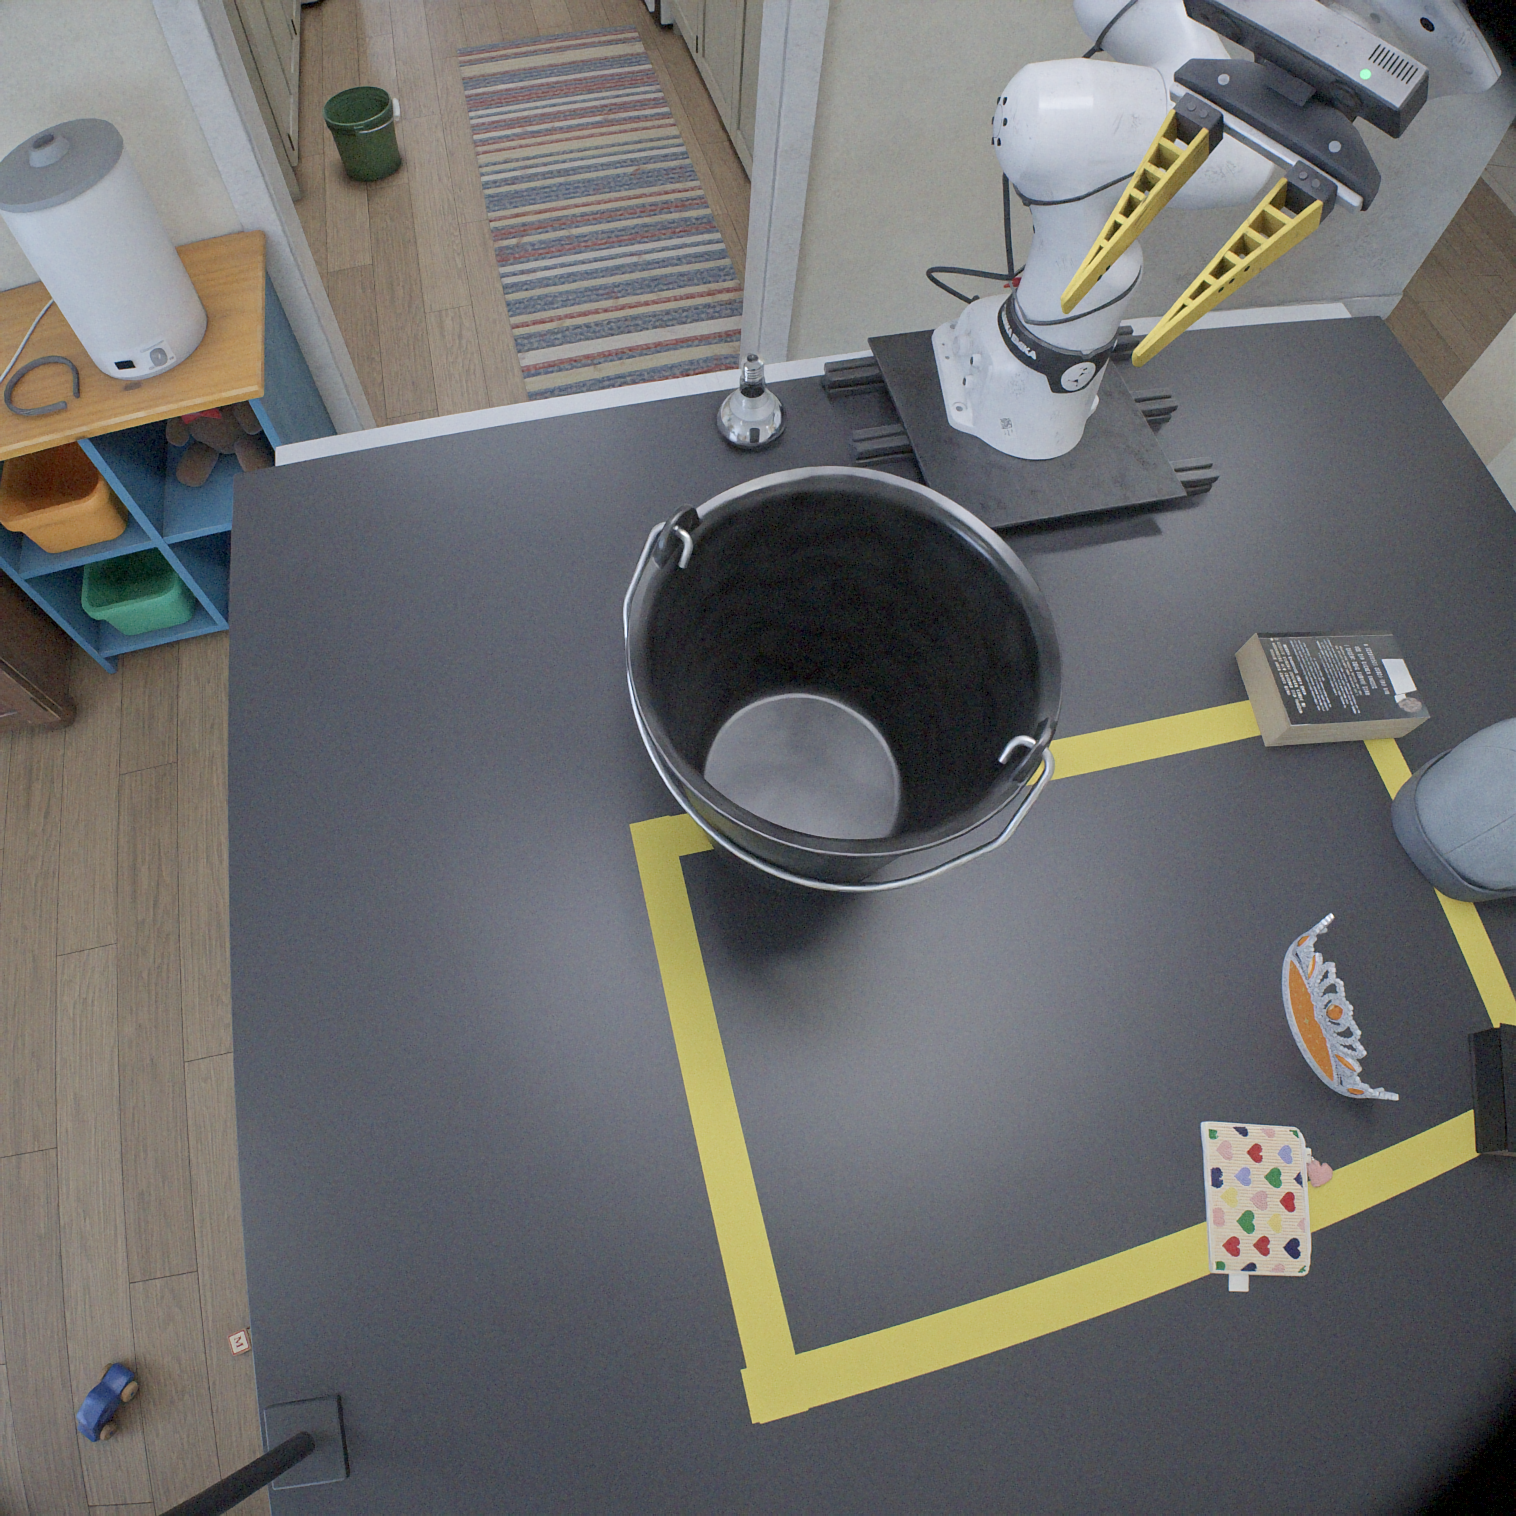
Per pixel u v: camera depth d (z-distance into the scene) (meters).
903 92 1.547
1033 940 0.817
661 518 1.007
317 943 0.805
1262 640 0.902
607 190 2.517
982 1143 0.745
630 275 2.363
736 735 0.888
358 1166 0.729
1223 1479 0.633
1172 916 0.828
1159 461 1.010
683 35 2.713
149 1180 1.449
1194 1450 0.643
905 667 0.819
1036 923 0.824
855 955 0.809
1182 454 1.064
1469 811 0.790
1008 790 0.590
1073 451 1.012
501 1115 0.749
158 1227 1.419
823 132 1.587
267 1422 0.635
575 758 0.884
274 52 2.346
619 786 0.873
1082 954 0.812
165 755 1.776
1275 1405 0.655
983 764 0.683
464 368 2.221
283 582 0.965
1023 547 0.999
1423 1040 0.778
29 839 1.695
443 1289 0.692
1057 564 0.991
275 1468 0.562
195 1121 1.493
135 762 1.768
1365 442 1.086
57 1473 1.242
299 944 0.804
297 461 1.039
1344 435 1.089
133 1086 1.512
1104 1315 0.688
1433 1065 0.768
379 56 2.850
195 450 1.575
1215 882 0.842
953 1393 0.666
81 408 1.294
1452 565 1.008
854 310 1.982
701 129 2.662
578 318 2.292
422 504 1.010
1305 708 0.868
